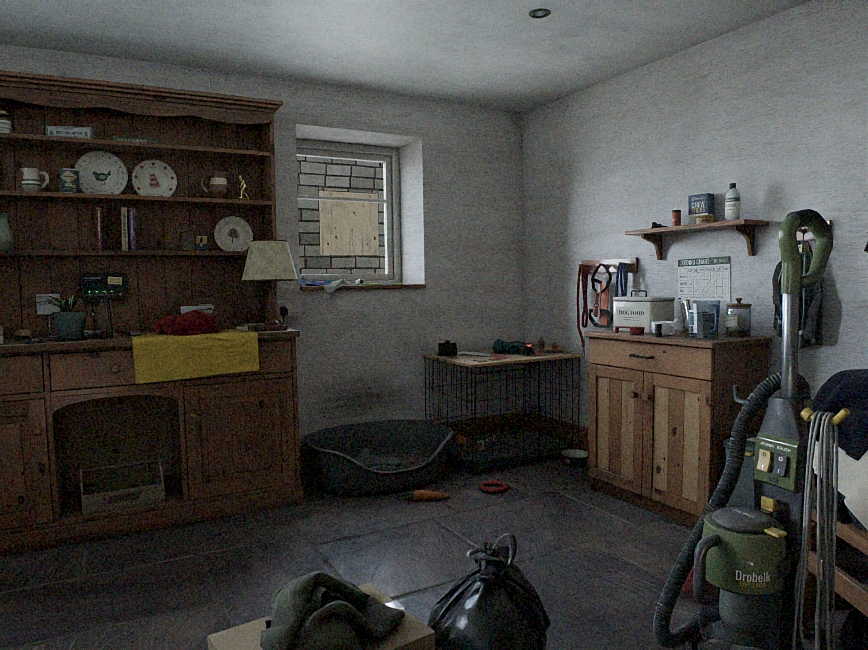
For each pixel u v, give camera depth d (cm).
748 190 271.5
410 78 337.3
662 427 269.6
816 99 242.3
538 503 295.4
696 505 254.3
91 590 212.5
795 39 248.2
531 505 293.0
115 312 295.9
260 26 263.6
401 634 138.8
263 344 287.8
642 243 327.2
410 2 244.2
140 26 258.7
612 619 191.0
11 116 265.3
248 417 286.5
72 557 239.0
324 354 353.0
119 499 264.2
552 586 213.5
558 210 385.5
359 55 301.2
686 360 256.1
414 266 393.3
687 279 302.6
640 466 280.8
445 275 389.5
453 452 362.3
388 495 310.6
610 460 298.6
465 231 395.1
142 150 290.5
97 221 277.5
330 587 137.8
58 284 283.3
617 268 333.7
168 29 263.1
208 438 278.1
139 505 268.7
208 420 277.7
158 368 262.8
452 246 390.9
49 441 246.8
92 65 288.4
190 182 309.8
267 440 291.4
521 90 361.4
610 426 297.7
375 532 264.7
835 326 240.7
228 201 302.5
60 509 255.6
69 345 246.4
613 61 313.6
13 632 184.7
